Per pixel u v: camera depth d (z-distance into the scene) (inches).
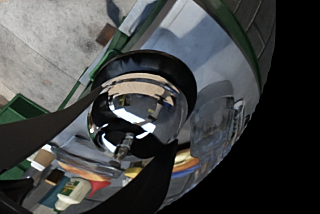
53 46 61.18
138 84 3.09
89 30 50.42
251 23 12.22
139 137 2.46
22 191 7.41
